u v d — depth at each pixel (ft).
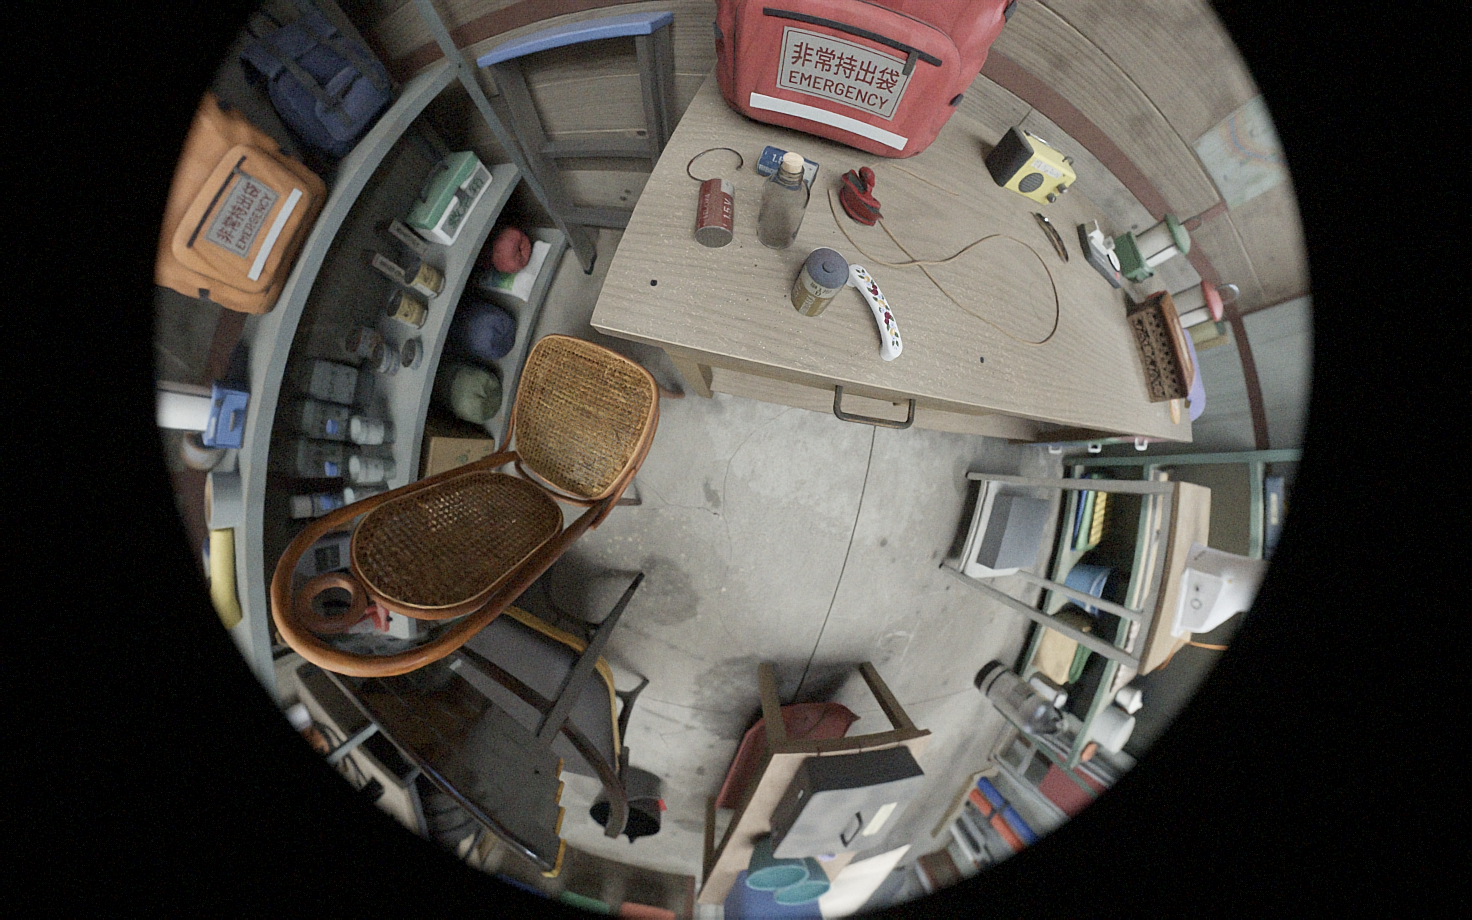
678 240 0.966
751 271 0.940
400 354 1.792
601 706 1.130
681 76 1.705
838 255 0.740
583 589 2.702
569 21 1.206
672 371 3.496
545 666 1.181
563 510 2.991
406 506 0.833
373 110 0.852
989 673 1.940
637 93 1.874
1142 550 1.136
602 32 1.082
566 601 2.624
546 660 1.214
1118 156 0.853
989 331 0.910
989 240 1.031
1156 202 0.846
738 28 0.639
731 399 3.426
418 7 0.597
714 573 2.864
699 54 1.513
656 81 1.500
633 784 1.341
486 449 2.690
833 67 0.671
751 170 1.059
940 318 0.916
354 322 1.484
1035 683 1.509
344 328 1.525
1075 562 2.273
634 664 2.397
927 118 0.715
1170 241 0.664
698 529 3.015
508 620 1.360
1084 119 0.845
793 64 0.701
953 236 1.019
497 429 2.905
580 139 2.179
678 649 2.516
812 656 2.494
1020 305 0.949
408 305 1.651
